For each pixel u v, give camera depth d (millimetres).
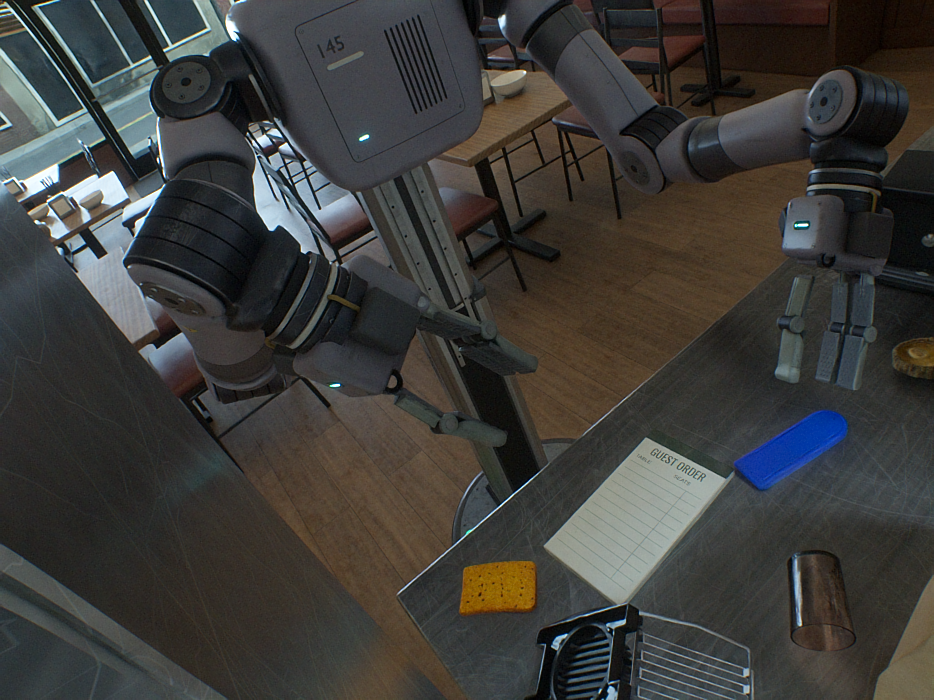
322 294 364
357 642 176
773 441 545
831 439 525
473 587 532
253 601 102
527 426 1443
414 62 759
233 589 96
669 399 631
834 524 475
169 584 71
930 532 443
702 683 419
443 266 1143
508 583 525
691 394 627
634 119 785
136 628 55
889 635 402
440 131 816
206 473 140
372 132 777
